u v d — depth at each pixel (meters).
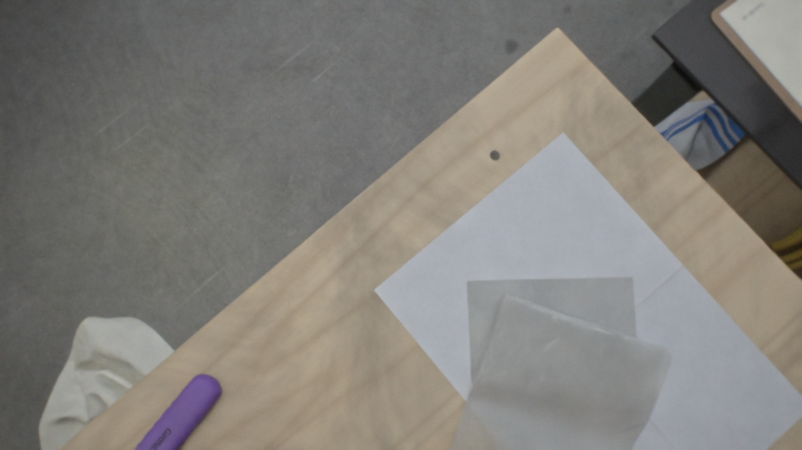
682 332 0.518
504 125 0.543
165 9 1.538
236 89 1.508
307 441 0.506
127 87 1.510
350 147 1.487
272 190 1.473
